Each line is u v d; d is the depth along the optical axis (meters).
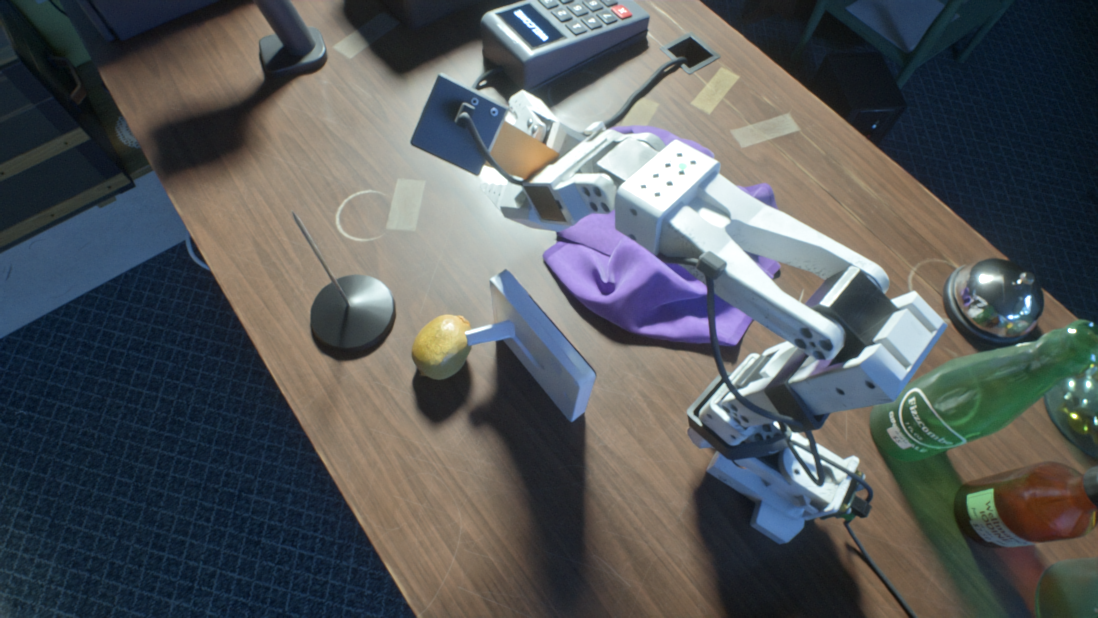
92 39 0.670
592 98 0.662
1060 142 1.962
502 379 0.516
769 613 0.445
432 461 0.483
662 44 0.705
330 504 1.359
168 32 0.679
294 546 1.316
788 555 0.464
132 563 1.283
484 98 0.324
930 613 0.449
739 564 0.459
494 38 0.633
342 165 0.607
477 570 0.449
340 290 0.492
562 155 0.378
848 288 0.274
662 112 0.658
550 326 0.432
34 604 1.237
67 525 1.309
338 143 0.619
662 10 0.732
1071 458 0.508
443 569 0.448
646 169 0.316
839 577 0.458
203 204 0.579
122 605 1.246
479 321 0.538
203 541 1.311
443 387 0.510
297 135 0.621
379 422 0.494
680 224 0.301
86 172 1.241
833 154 0.644
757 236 0.307
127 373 1.468
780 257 0.311
